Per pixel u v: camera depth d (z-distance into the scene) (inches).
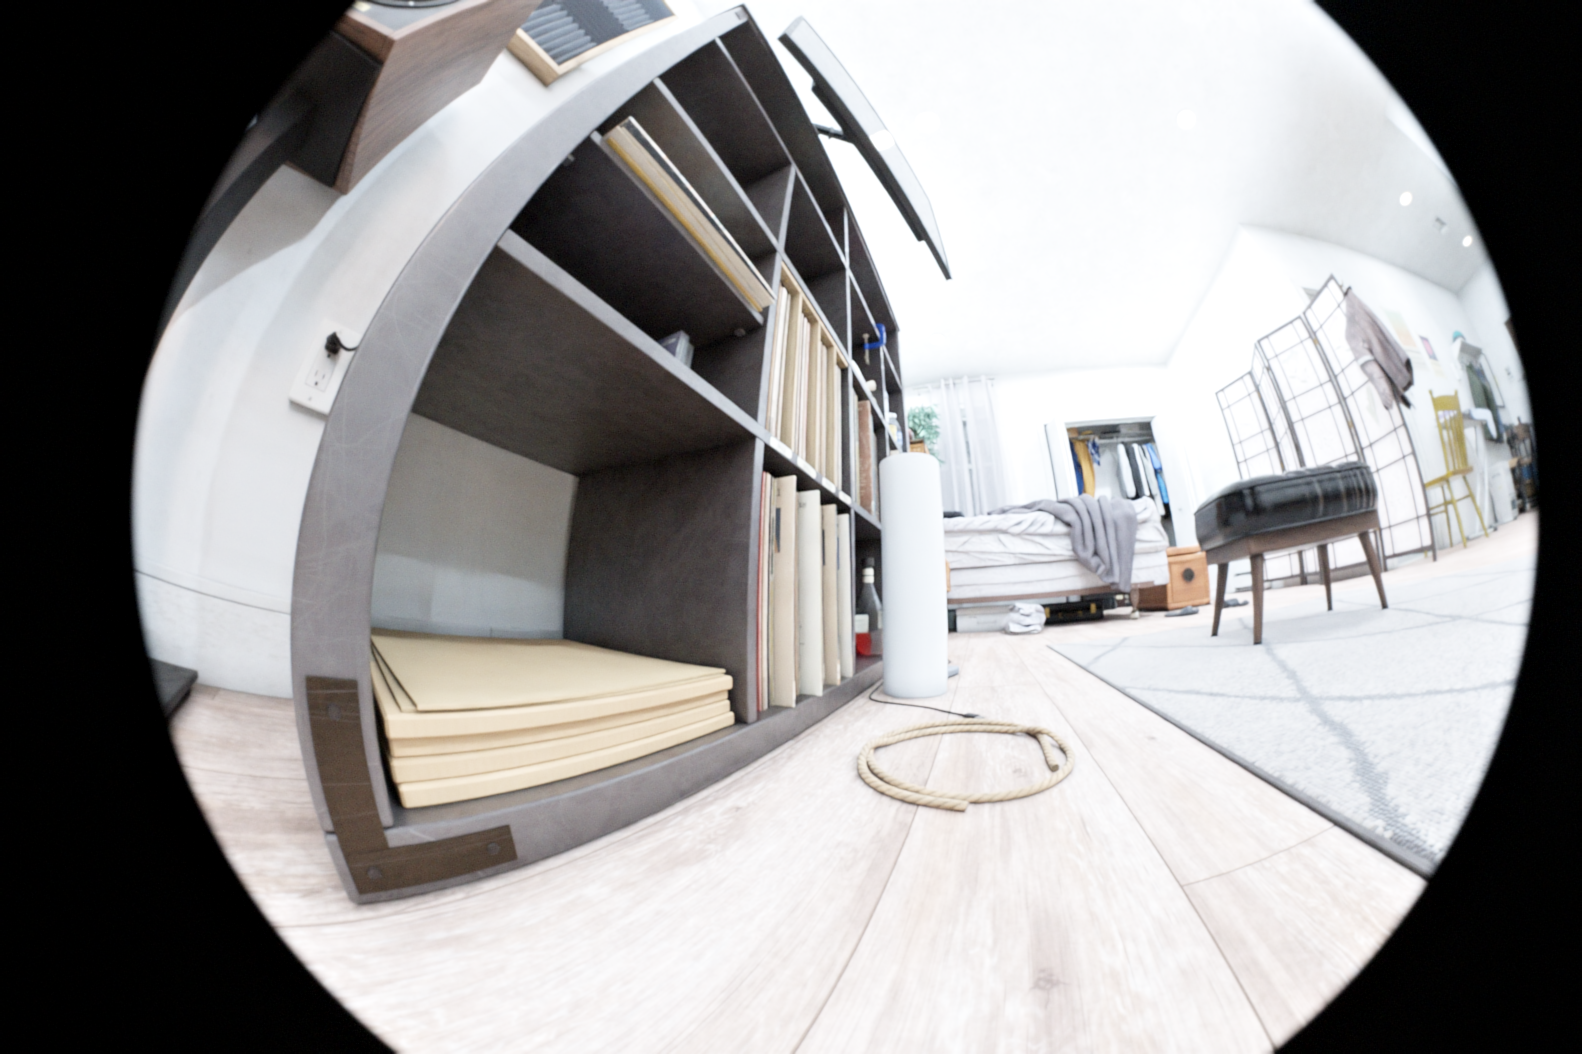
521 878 4.26
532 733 7.02
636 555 19.37
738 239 20.51
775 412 21.86
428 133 7.48
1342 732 4.30
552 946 2.76
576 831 6.31
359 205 5.78
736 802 10.73
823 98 23.63
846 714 23.07
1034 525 84.42
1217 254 69.59
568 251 12.85
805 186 27.78
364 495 3.62
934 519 30.69
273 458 4.87
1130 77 31.85
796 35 17.69
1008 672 33.95
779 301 23.25
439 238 4.25
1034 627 70.01
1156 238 74.25
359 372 3.30
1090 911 4.01
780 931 4.76
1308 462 49.65
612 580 19.70
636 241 13.28
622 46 18.96
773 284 20.92
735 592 16.63
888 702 25.57
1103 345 130.86
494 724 5.93
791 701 18.34
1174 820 5.93
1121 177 59.37
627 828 7.89
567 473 22.32
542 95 14.06
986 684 29.68
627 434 17.35
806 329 27.32
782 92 25.33
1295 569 59.53
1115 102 39.76
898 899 5.84
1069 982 2.37
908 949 4.16
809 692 21.29
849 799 11.35
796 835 8.87
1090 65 33.20
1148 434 155.48
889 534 31.08
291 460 5.89
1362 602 17.09
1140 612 90.74
